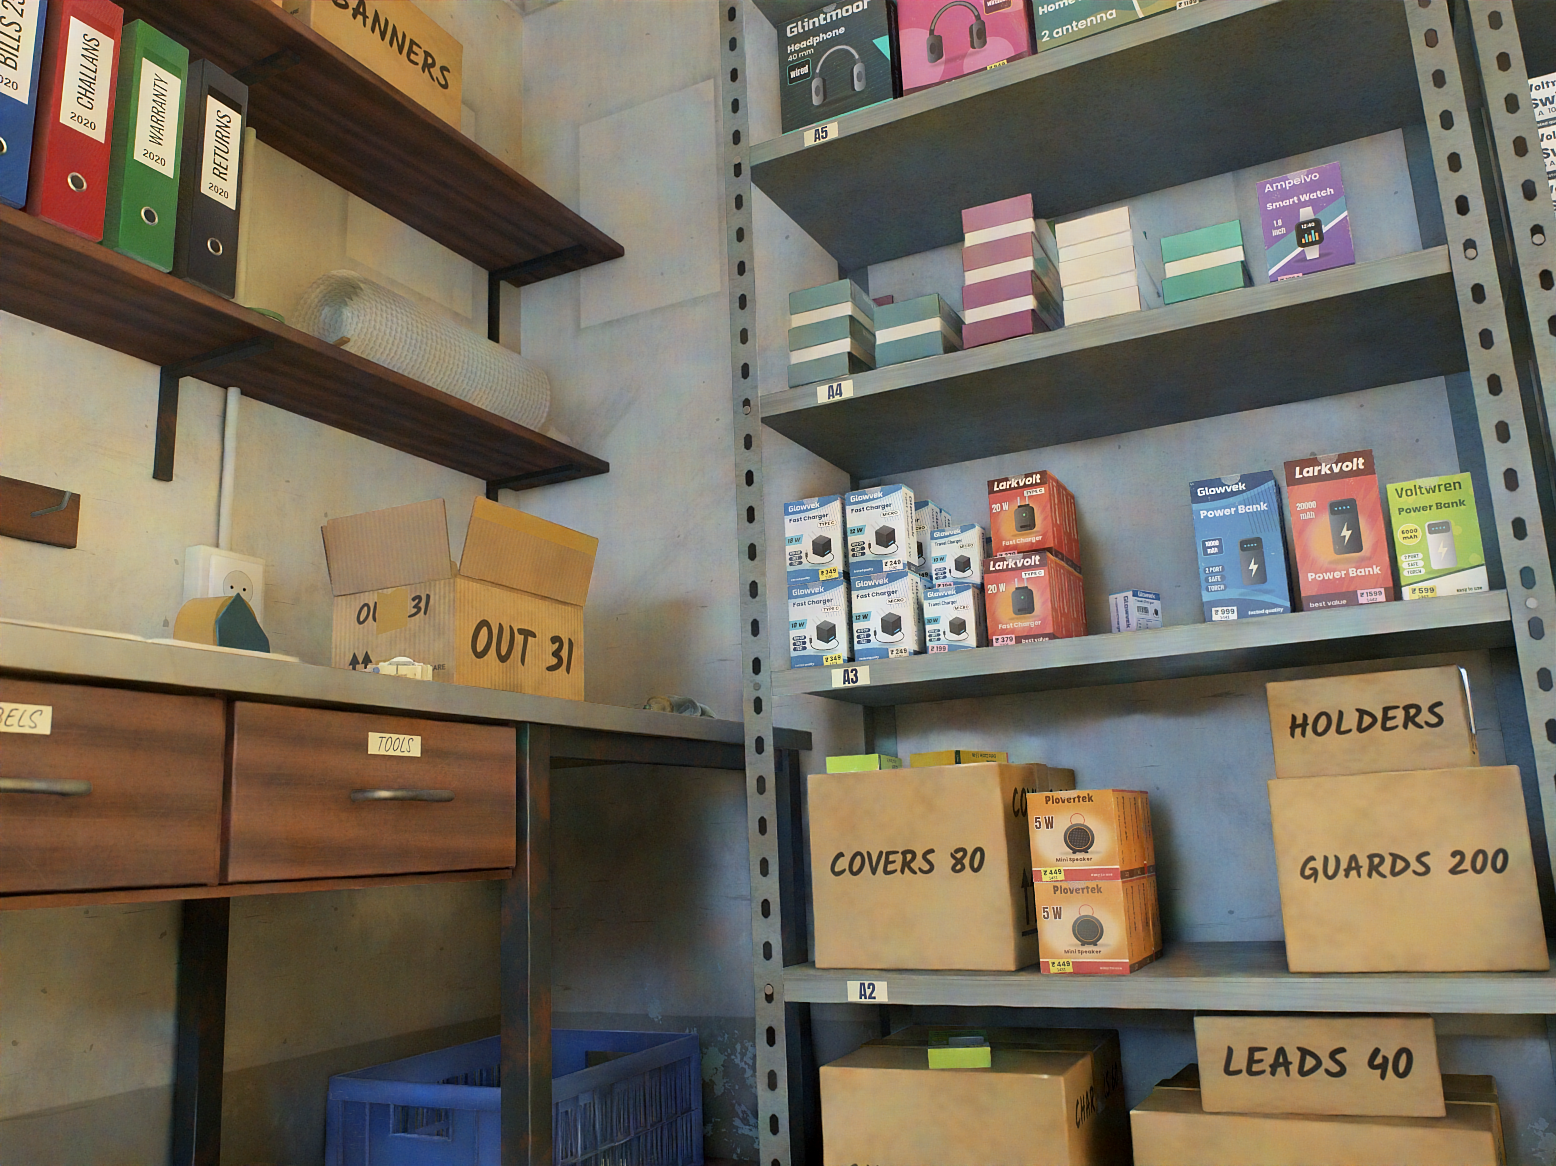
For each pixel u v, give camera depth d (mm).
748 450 1637
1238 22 1477
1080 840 1382
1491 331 1248
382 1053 1884
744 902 2010
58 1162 1423
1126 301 1480
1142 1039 1695
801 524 1612
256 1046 1686
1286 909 1282
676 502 2204
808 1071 1866
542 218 2180
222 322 1562
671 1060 1756
